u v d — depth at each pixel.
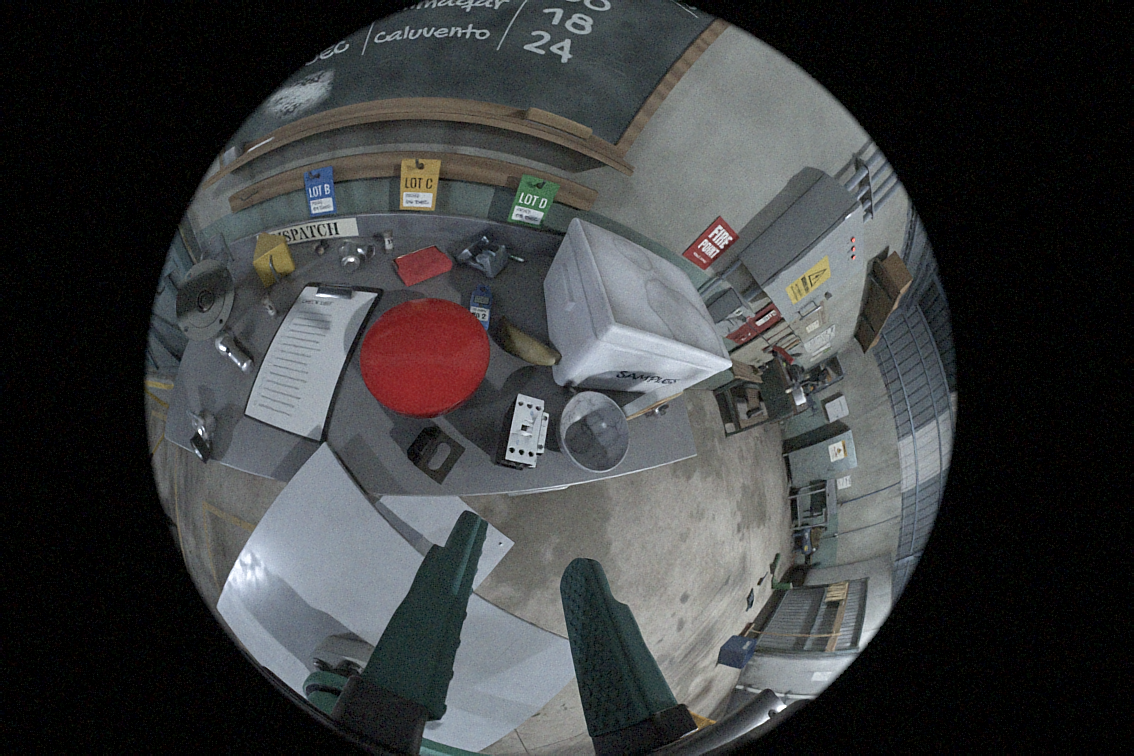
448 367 0.280
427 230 0.443
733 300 0.760
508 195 0.427
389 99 0.114
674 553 1.305
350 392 0.279
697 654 0.900
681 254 0.627
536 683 0.159
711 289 0.742
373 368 0.242
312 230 0.290
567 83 0.168
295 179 0.146
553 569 1.015
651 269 0.404
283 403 0.209
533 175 0.370
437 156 0.280
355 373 0.292
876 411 1.163
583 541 1.142
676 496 1.515
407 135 0.218
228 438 0.121
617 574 1.111
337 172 0.205
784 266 0.433
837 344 1.434
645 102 0.190
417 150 0.261
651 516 1.367
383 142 0.209
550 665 0.184
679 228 0.529
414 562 0.205
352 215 0.321
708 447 1.893
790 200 0.309
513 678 0.156
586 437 0.408
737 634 1.081
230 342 0.141
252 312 0.200
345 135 0.143
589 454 0.388
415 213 0.392
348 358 0.291
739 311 0.764
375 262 0.379
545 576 0.983
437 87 0.132
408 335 0.269
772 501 2.186
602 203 0.468
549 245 0.560
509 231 0.502
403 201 0.330
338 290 0.308
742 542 1.627
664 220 0.508
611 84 0.163
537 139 0.300
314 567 0.132
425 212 0.405
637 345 0.309
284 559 0.108
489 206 0.447
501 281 0.488
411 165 0.262
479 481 0.314
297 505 0.157
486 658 0.166
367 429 0.273
